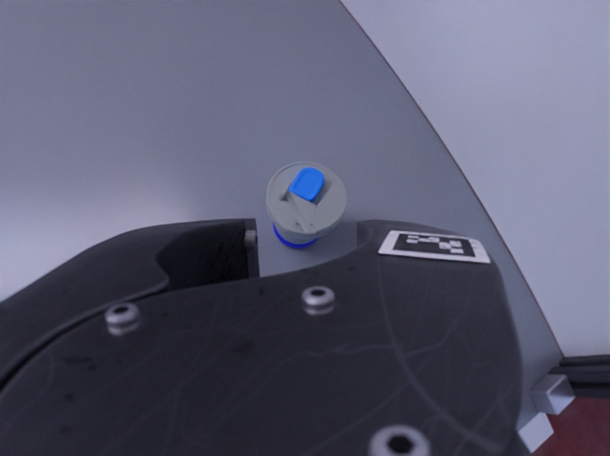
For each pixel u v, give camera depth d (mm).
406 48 364
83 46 349
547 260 298
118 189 300
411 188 348
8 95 314
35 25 351
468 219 346
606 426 1123
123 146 315
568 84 219
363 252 60
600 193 227
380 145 360
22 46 338
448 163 366
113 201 296
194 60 362
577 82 212
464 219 346
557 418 1112
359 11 408
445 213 344
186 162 320
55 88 325
